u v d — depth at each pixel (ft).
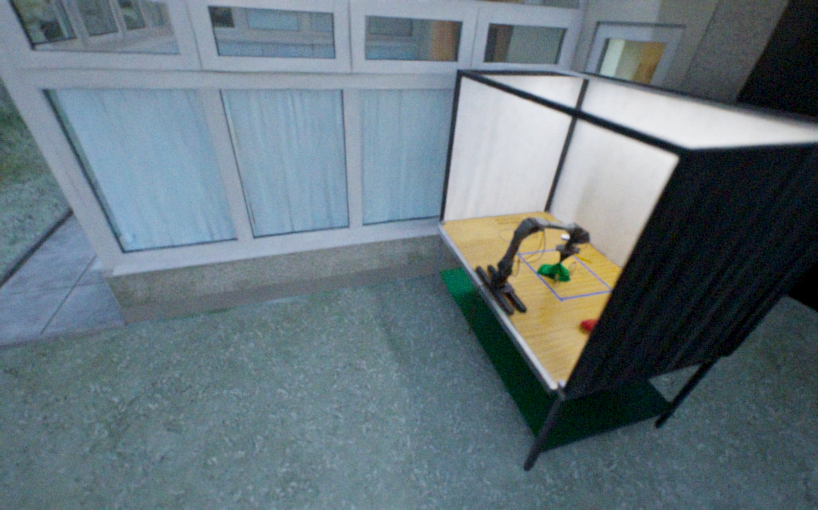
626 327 4.133
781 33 5.046
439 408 7.018
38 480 5.612
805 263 4.530
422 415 6.876
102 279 9.706
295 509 5.422
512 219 9.051
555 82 7.604
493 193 8.800
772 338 9.167
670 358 5.016
